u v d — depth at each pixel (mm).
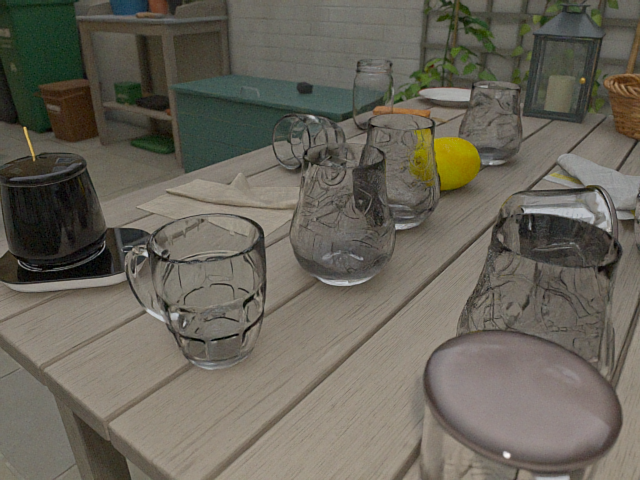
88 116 3647
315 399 356
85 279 468
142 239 531
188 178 760
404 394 360
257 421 337
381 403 352
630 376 374
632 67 1756
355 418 340
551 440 205
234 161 832
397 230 599
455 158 671
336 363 394
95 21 3122
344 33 2617
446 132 995
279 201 671
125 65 3845
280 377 376
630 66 1757
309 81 2861
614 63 1919
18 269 474
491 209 655
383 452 315
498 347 258
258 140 2426
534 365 245
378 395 359
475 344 261
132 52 3737
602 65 1969
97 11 3292
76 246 470
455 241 574
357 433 328
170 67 2834
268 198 685
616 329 426
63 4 3657
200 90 2514
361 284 492
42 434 1257
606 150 895
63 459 1190
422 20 2345
